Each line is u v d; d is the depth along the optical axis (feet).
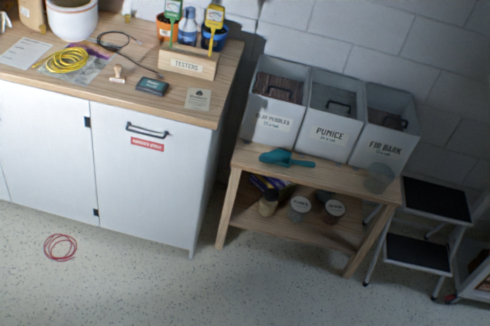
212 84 5.555
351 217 7.427
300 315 6.818
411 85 6.423
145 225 6.639
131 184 6.055
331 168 6.228
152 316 6.405
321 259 7.621
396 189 6.160
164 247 7.266
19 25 5.813
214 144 6.043
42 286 6.395
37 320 6.026
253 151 6.197
